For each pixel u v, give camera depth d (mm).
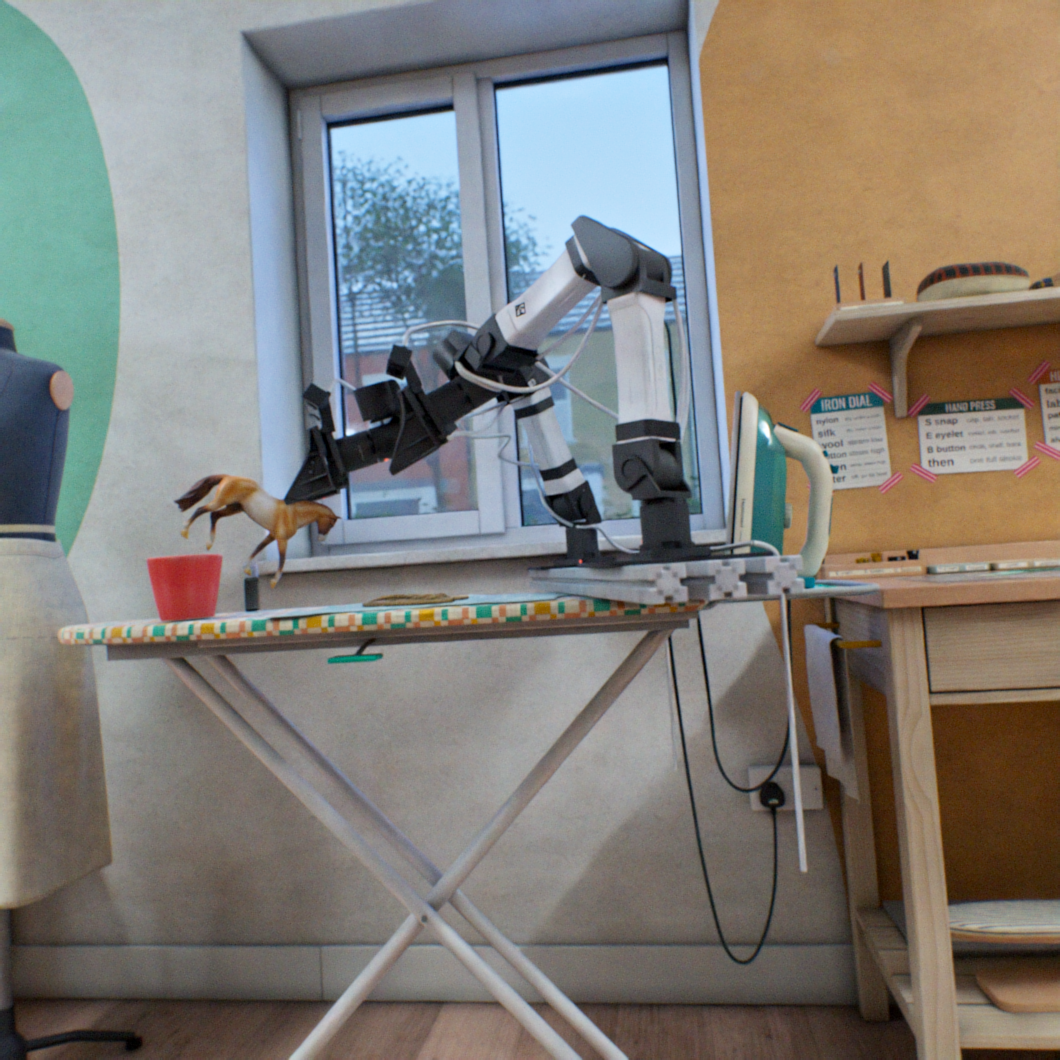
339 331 2268
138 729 2011
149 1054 1731
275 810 1953
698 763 1819
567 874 1850
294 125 2296
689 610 1119
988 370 1768
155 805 1997
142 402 2047
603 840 1842
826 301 1823
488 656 1896
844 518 1798
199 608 1268
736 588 863
